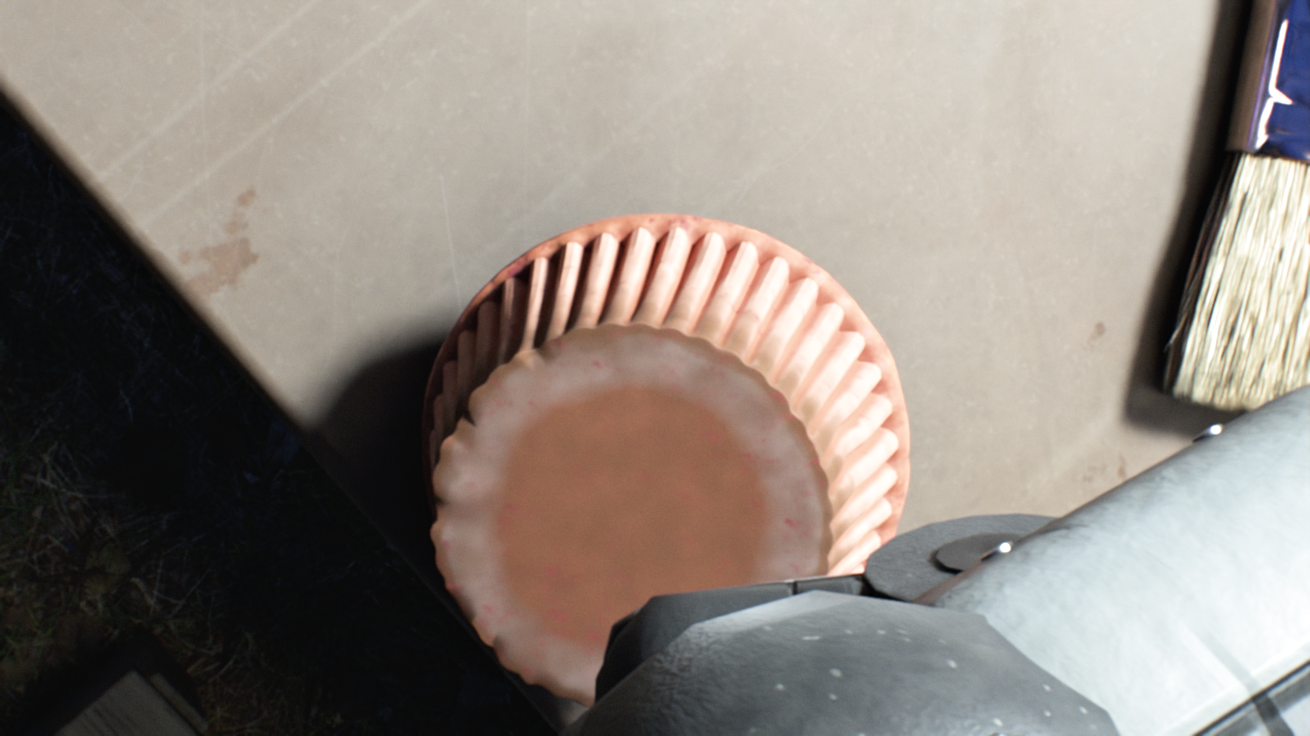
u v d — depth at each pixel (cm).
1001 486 36.7
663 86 33.9
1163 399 37.5
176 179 31.7
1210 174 37.3
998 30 35.7
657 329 26.8
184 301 32.1
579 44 33.4
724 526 27.1
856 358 30.0
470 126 33.0
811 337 28.8
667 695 10.2
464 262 33.3
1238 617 10.7
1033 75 36.0
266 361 32.5
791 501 27.0
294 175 32.3
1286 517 11.2
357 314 32.8
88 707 106.1
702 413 26.9
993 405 36.5
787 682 9.9
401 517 33.4
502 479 27.4
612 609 27.5
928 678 9.9
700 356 26.8
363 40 32.3
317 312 32.6
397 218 32.8
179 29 31.5
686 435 27.0
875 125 35.2
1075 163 36.4
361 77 32.4
